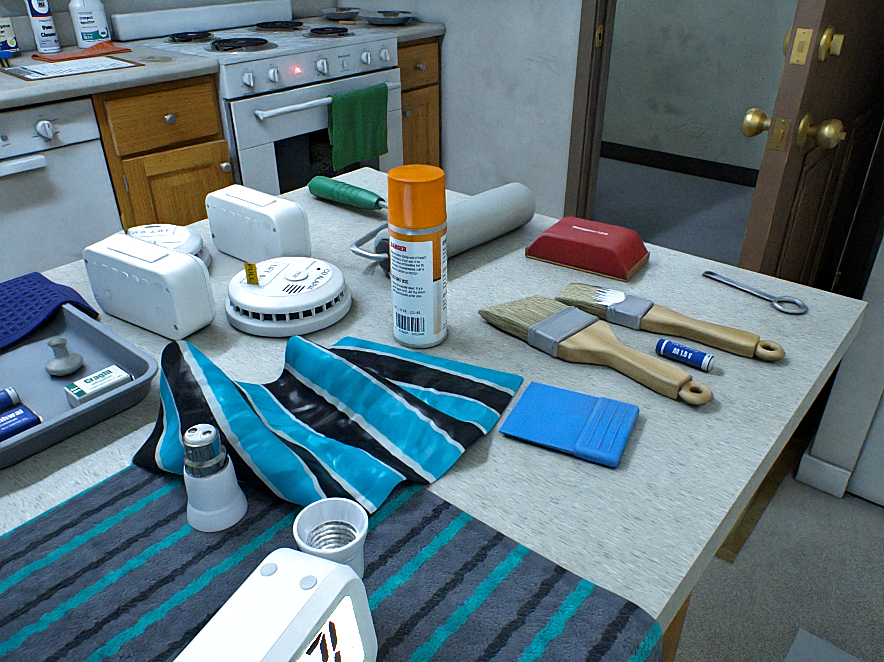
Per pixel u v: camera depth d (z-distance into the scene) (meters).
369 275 0.787
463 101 2.863
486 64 2.722
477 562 0.426
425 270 0.610
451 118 2.938
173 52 2.197
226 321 0.697
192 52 2.194
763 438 0.533
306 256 0.794
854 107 1.590
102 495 0.479
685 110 3.900
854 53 1.421
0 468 0.506
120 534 0.448
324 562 0.331
